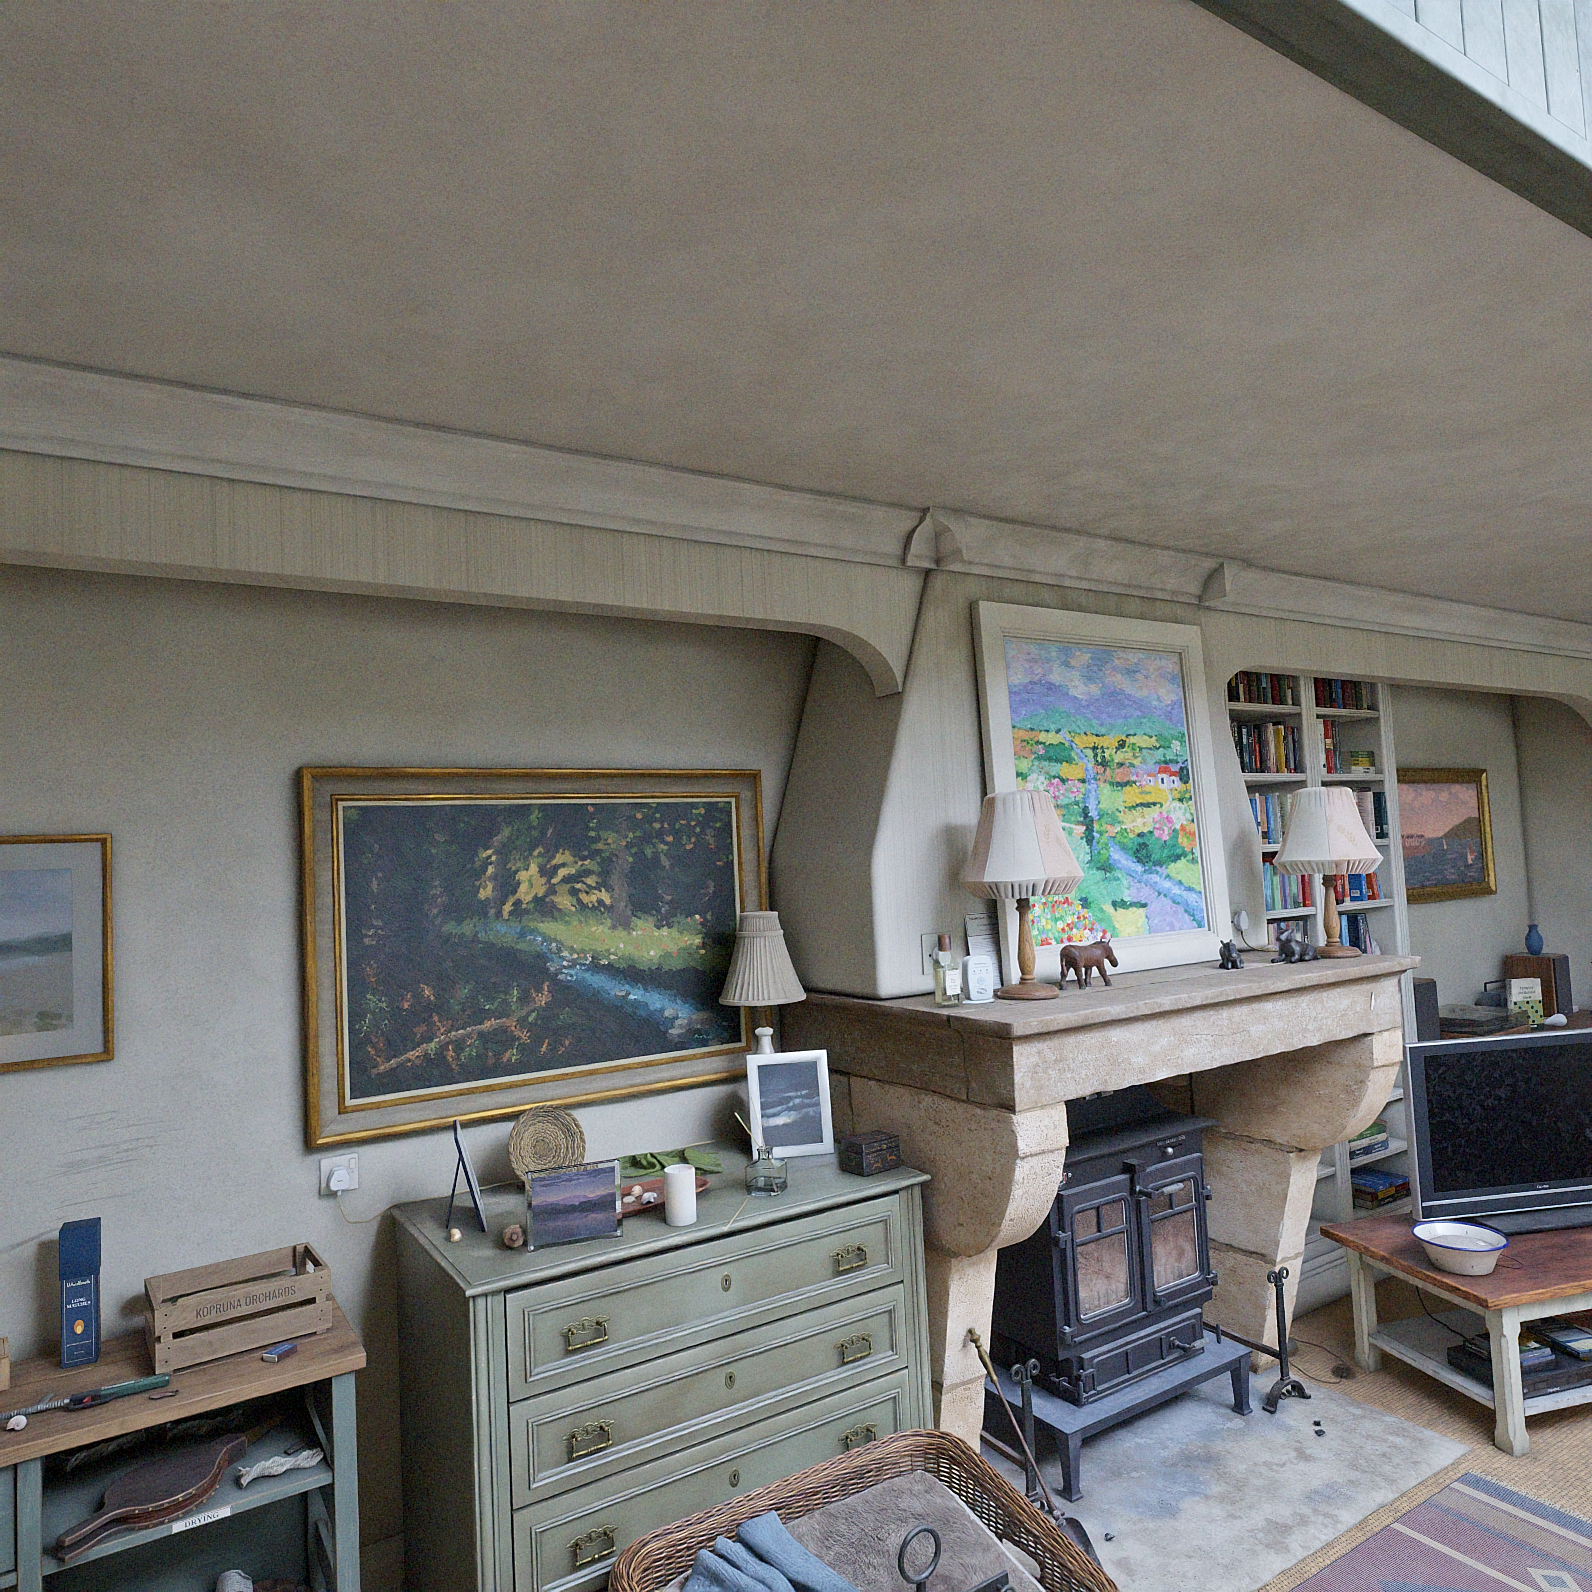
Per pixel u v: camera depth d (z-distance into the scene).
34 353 1.874
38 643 2.401
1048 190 1.549
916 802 2.978
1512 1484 2.926
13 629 2.379
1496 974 5.682
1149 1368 3.169
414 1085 2.739
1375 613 4.270
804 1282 2.517
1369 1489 2.903
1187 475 2.776
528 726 2.985
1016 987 2.810
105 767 2.452
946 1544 2.222
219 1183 2.512
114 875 2.446
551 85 1.296
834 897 3.043
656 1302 2.320
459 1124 2.810
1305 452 2.651
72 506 2.004
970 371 2.118
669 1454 2.321
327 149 1.390
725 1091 3.227
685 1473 2.321
